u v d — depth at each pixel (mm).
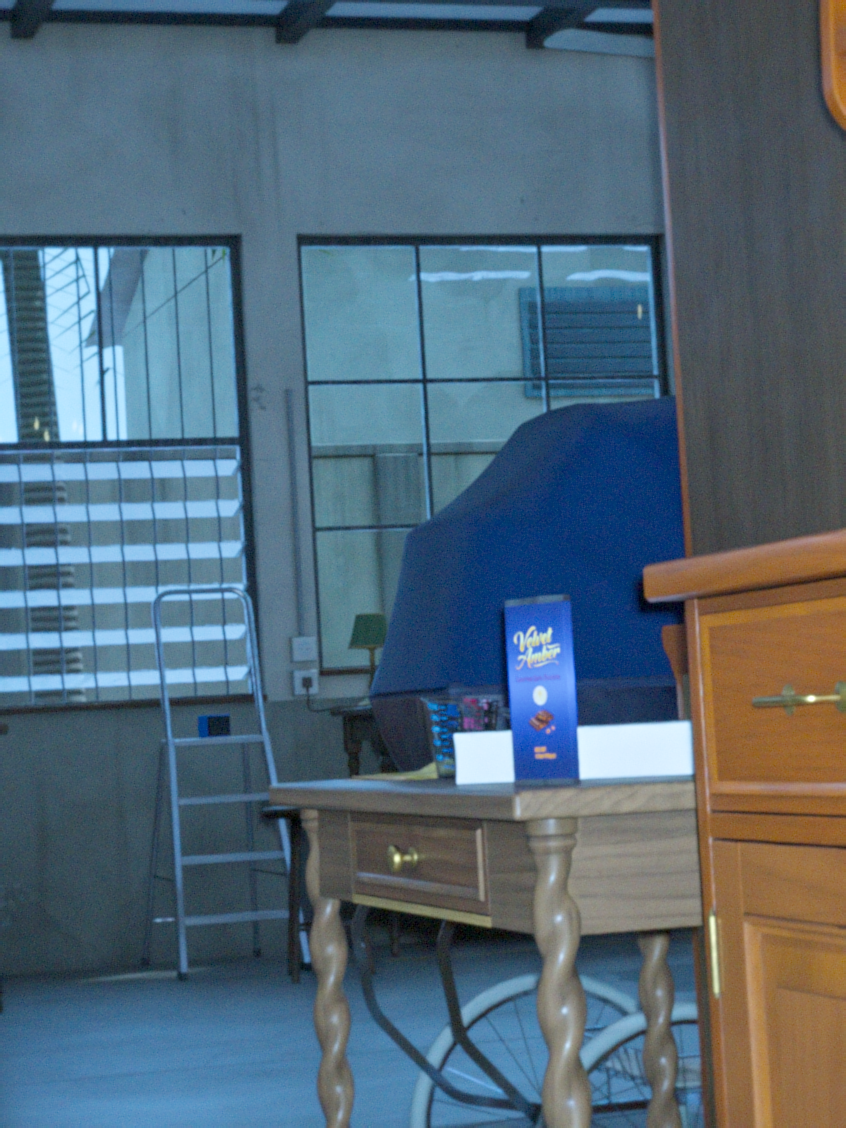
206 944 9778
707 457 3334
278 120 10083
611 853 2422
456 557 3607
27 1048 7247
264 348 10003
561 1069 2384
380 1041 6962
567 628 2460
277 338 10020
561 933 2395
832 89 2265
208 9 9957
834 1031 1973
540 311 10407
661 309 10542
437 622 3613
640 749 2588
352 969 9039
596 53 10467
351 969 9041
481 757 2662
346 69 10173
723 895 2155
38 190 9806
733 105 3223
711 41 3278
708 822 2181
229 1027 7485
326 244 10174
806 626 1991
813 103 3016
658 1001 3268
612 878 2420
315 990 8394
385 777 3106
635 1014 3483
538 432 3752
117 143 9902
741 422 3233
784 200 3097
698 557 2120
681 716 3416
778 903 2055
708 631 2166
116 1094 6217
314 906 3172
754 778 2090
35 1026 7793
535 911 2402
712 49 3276
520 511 3567
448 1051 3946
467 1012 3957
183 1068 6629
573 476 3584
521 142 10352
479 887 2576
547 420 3756
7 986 9117
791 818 2029
